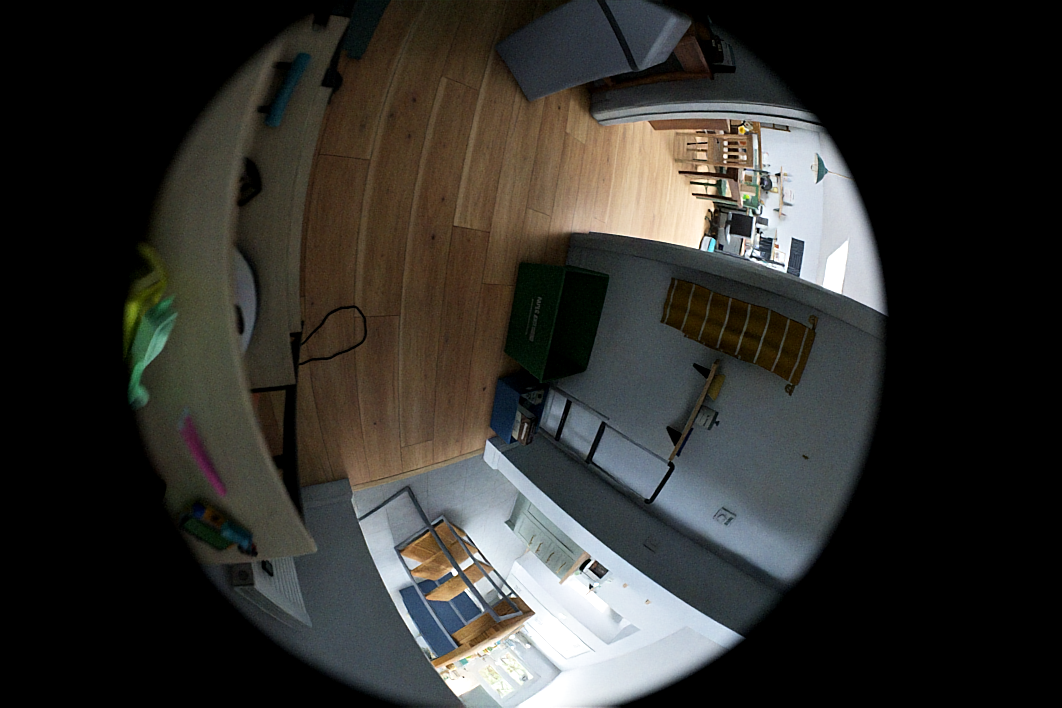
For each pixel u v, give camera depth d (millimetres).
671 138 2017
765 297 765
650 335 1228
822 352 562
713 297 895
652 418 1230
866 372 378
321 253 781
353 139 684
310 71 239
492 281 1305
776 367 689
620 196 1734
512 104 980
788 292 668
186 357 91
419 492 1488
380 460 1230
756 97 518
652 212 2132
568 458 1651
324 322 871
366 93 621
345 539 815
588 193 1510
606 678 1245
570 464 1595
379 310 1002
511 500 2285
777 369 685
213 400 110
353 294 912
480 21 665
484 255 1223
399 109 726
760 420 788
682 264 1045
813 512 480
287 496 169
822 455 516
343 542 797
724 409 932
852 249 1144
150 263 54
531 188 1241
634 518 1171
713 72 606
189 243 76
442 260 1101
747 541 722
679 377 1114
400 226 934
